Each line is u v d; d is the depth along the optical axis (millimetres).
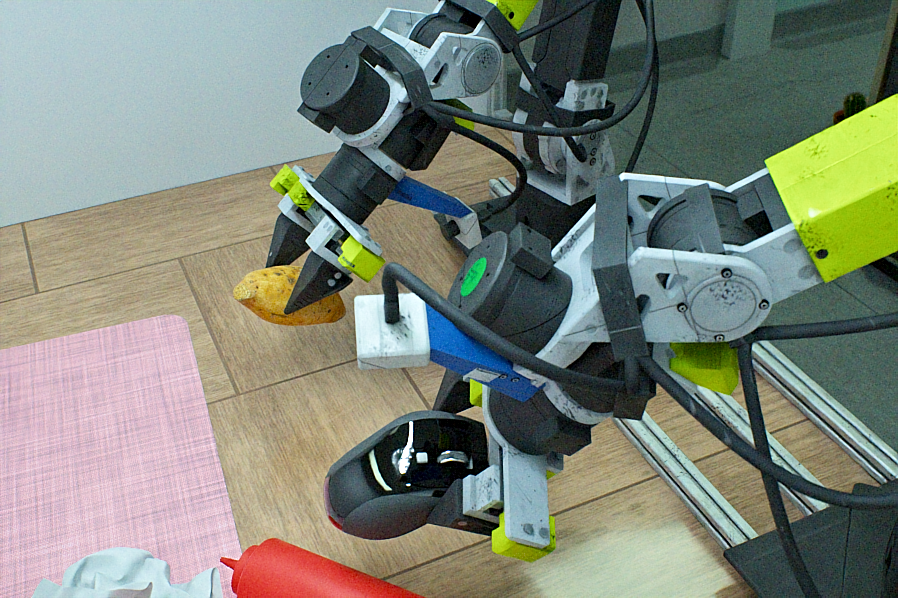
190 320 1004
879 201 462
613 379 521
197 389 918
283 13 1159
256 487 820
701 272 480
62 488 822
